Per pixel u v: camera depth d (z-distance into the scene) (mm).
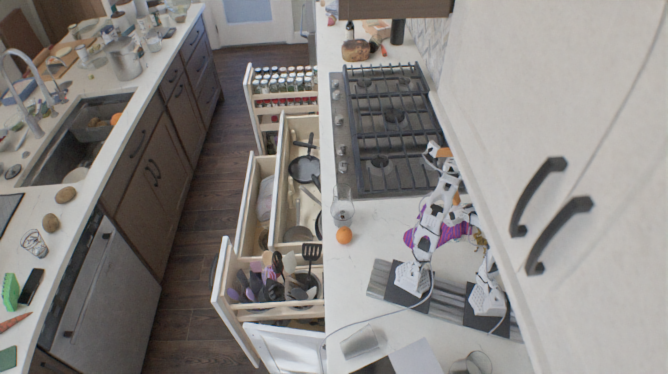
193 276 2090
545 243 377
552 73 403
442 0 679
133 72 1908
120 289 1502
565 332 387
